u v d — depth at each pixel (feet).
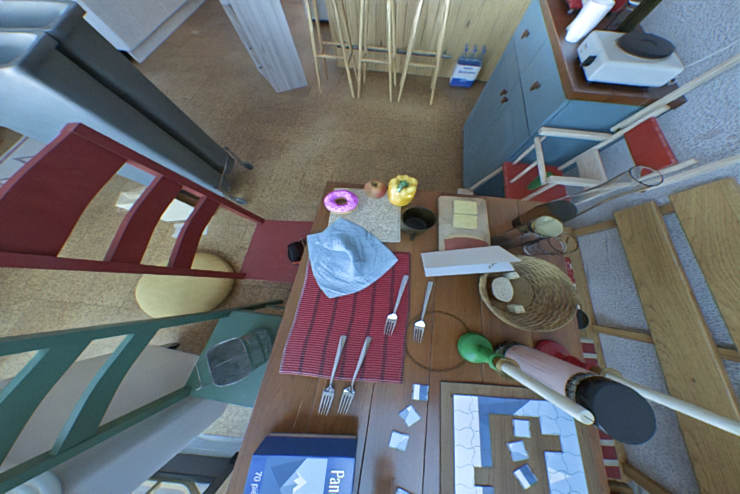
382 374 1.249
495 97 3.619
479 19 4.926
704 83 1.794
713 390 1.411
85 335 1.179
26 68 1.660
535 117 2.415
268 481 0.946
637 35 1.792
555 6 2.487
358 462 1.102
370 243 1.561
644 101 1.911
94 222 4.139
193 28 6.877
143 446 1.678
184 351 3.347
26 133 2.295
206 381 1.996
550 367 0.929
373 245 1.556
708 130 1.724
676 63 1.716
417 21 4.131
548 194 2.573
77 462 1.340
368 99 5.837
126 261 1.335
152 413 1.652
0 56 1.943
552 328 1.192
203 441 2.931
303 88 5.919
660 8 2.223
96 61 2.148
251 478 0.947
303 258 1.518
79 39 2.017
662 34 2.164
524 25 3.031
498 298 1.374
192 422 2.190
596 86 1.908
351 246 1.469
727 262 1.442
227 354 1.863
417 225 1.632
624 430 0.688
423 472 1.102
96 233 4.052
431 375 1.266
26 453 1.326
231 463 2.739
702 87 1.802
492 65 5.877
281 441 1.070
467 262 1.261
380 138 5.283
